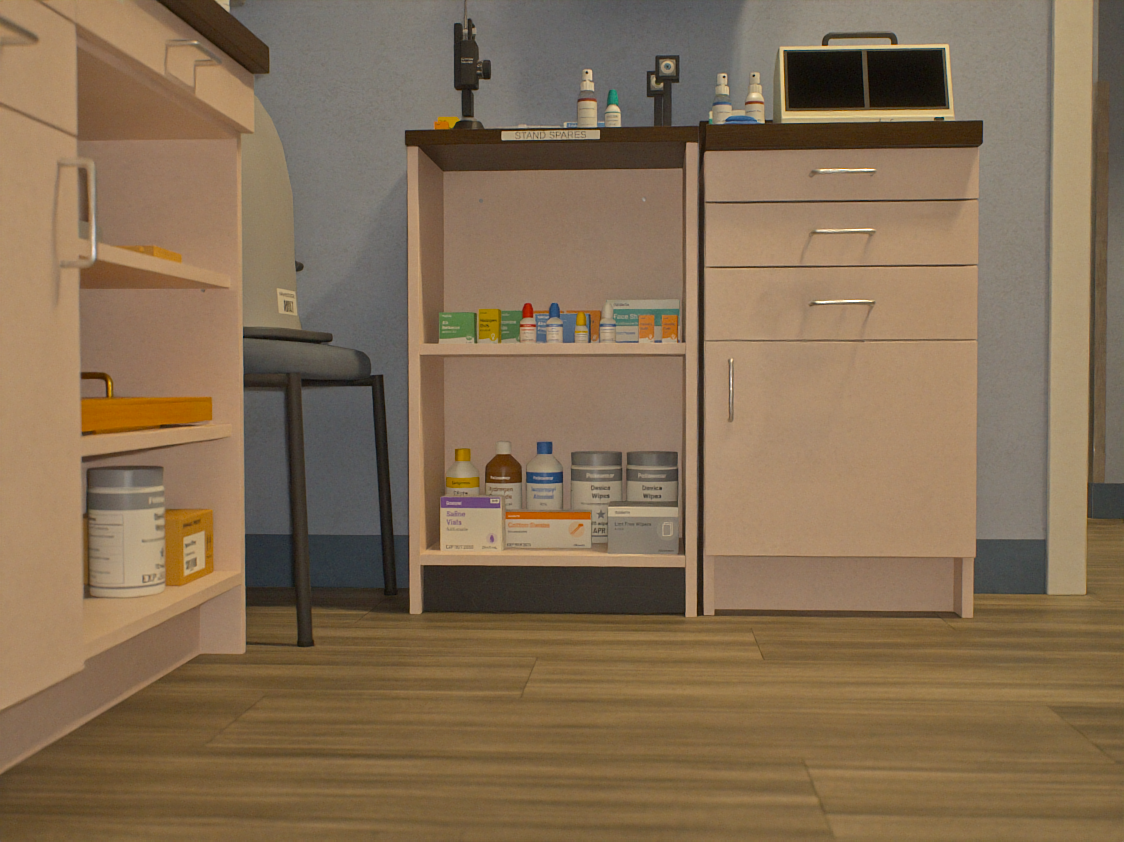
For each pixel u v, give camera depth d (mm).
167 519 1755
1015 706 1586
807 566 2255
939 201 2142
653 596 2228
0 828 1157
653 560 2196
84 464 1905
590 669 1794
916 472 2158
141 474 1665
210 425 1830
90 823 1170
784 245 2161
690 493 2186
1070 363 2393
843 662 1836
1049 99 2397
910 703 1602
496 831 1148
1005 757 1371
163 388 1893
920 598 2243
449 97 2472
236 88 1806
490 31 2463
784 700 1618
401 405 2497
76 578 1306
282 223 2189
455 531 2259
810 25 2422
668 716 1541
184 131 1818
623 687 1688
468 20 2224
